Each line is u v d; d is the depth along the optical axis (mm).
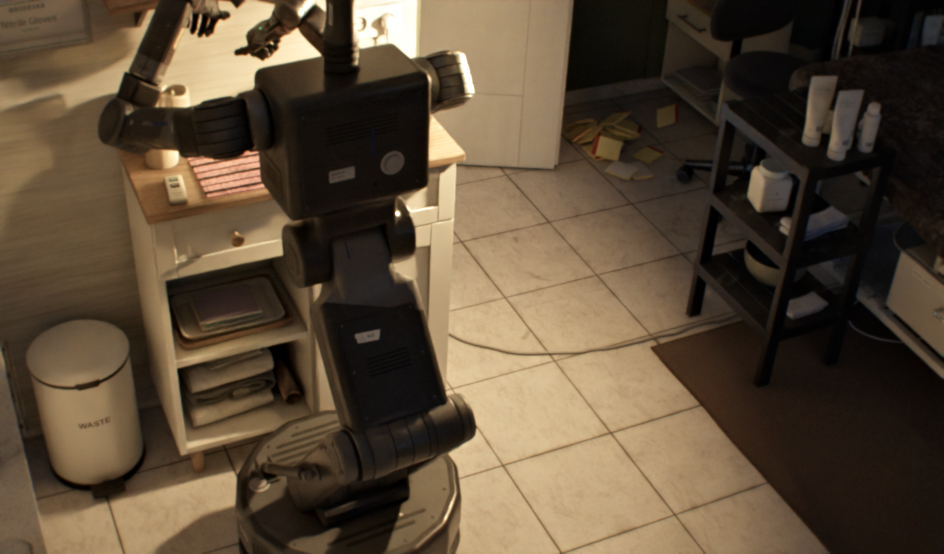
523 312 3764
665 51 4861
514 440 3303
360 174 2222
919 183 3246
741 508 3130
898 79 3612
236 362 3060
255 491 2763
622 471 3224
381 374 2347
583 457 3261
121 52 2760
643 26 4841
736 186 3549
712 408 3432
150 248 2718
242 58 2901
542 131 4359
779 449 3307
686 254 4059
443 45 4171
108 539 2949
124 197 2972
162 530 2982
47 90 2732
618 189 4373
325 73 2171
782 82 3984
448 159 2834
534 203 4272
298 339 3129
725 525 3080
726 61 4497
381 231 2359
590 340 3667
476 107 4308
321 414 2985
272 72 2168
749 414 3418
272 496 2755
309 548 2636
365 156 2206
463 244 4050
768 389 3506
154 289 2808
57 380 2864
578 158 4538
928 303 3312
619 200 4313
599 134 4566
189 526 2998
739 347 3660
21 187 2837
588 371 3550
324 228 2274
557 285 3886
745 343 3677
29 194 2856
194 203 2625
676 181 4437
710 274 3618
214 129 2109
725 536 3050
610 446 3299
